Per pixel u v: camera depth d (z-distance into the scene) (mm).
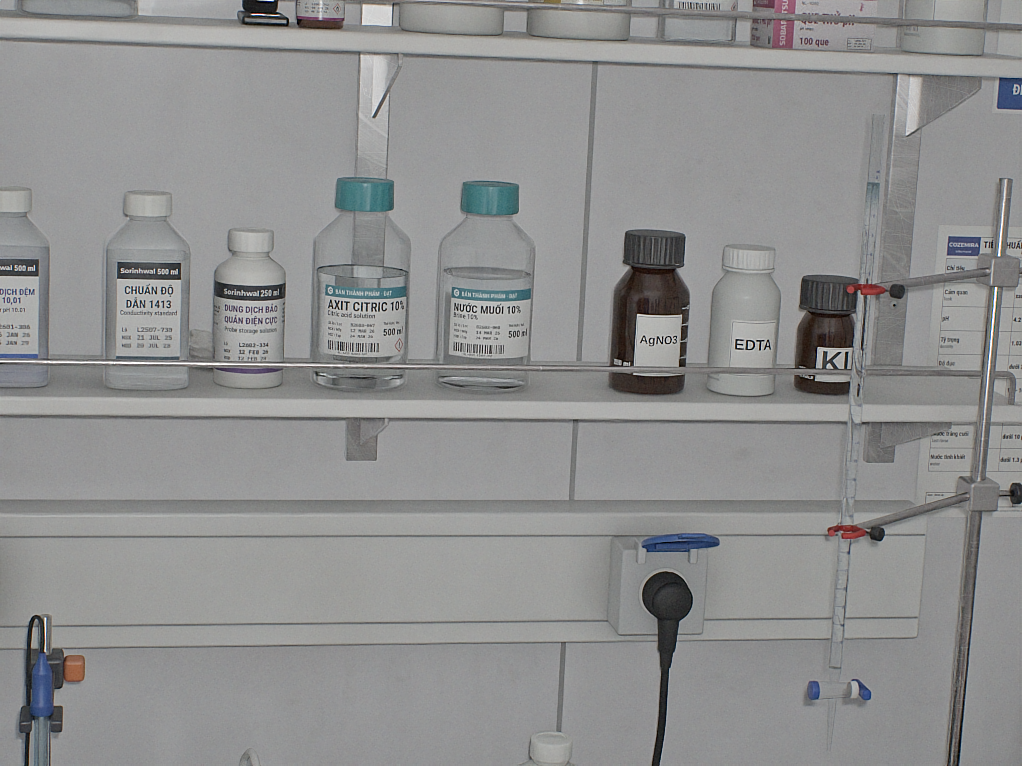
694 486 2162
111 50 1976
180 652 2097
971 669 2257
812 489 2186
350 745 2148
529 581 2091
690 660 2197
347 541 2050
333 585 2055
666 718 2205
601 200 2088
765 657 2212
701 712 2210
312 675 2126
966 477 1942
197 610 2036
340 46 1805
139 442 2050
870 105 2119
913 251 2156
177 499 2068
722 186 2107
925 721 2259
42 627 1755
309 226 2040
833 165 2124
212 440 2063
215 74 1997
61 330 2017
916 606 2171
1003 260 1884
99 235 2006
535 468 2127
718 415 1929
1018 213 2169
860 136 2123
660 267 1932
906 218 2133
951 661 2251
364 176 2027
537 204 2077
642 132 2082
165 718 2107
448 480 2114
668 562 2060
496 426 2112
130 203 1851
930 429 2045
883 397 1991
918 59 1899
